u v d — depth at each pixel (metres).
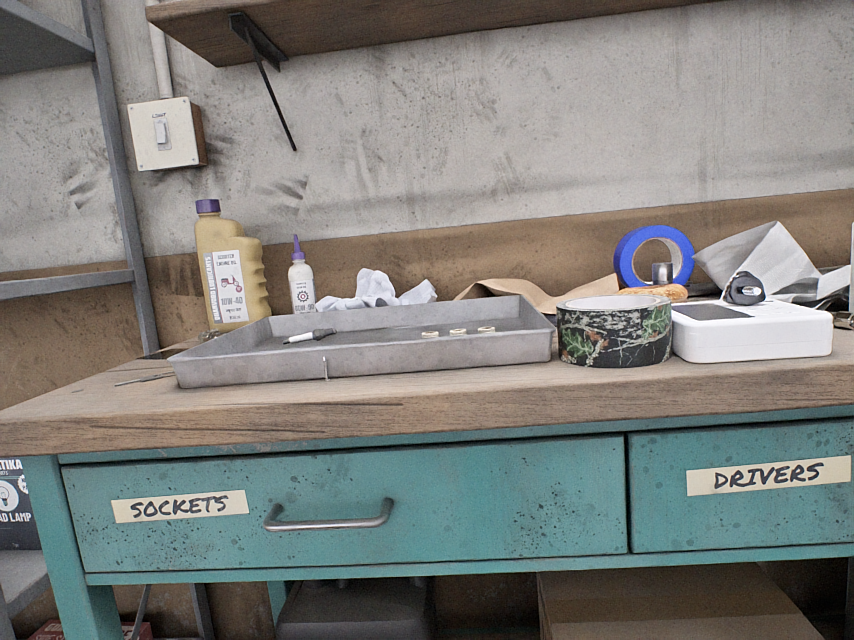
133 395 0.520
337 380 0.503
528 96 0.913
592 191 0.932
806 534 0.455
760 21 0.863
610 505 0.465
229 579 0.511
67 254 1.031
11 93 0.984
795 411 0.440
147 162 0.936
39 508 0.510
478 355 0.495
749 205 0.915
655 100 0.898
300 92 0.942
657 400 0.424
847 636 0.893
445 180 0.949
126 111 0.973
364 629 0.703
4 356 1.080
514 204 0.947
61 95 0.977
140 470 0.496
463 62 0.912
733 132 0.897
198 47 0.843
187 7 0.724
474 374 0.476
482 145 0.933
